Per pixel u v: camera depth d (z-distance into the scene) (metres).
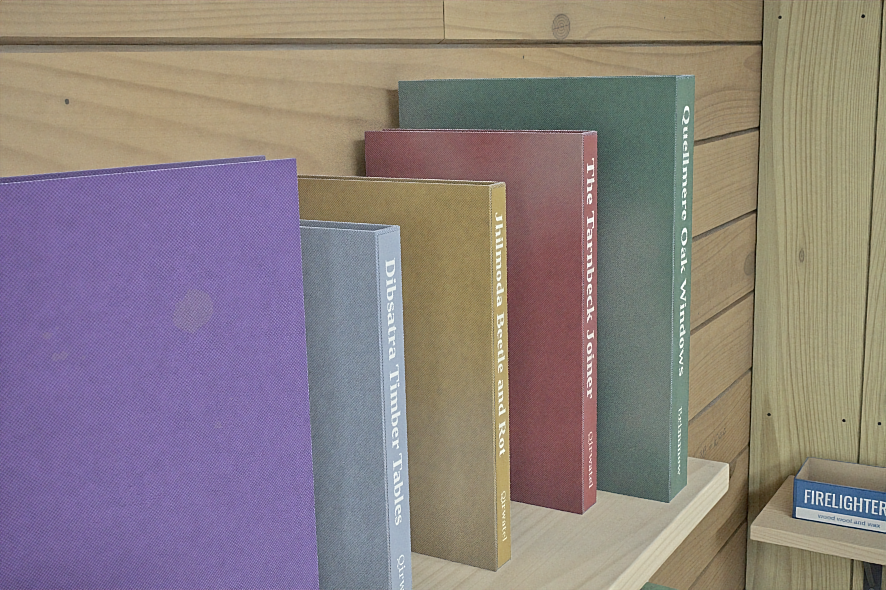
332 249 0.498
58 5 0.509
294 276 0.457
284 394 0.462
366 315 0.495
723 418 1.493
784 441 1.587
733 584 1.608
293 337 0.461
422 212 0.583
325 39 0.683
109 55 0.537
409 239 0.590
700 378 1.390
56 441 0.402
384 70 0.738
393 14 0.742
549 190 0.644
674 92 0.637
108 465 0.416
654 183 0.653
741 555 1.633
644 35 1.132
